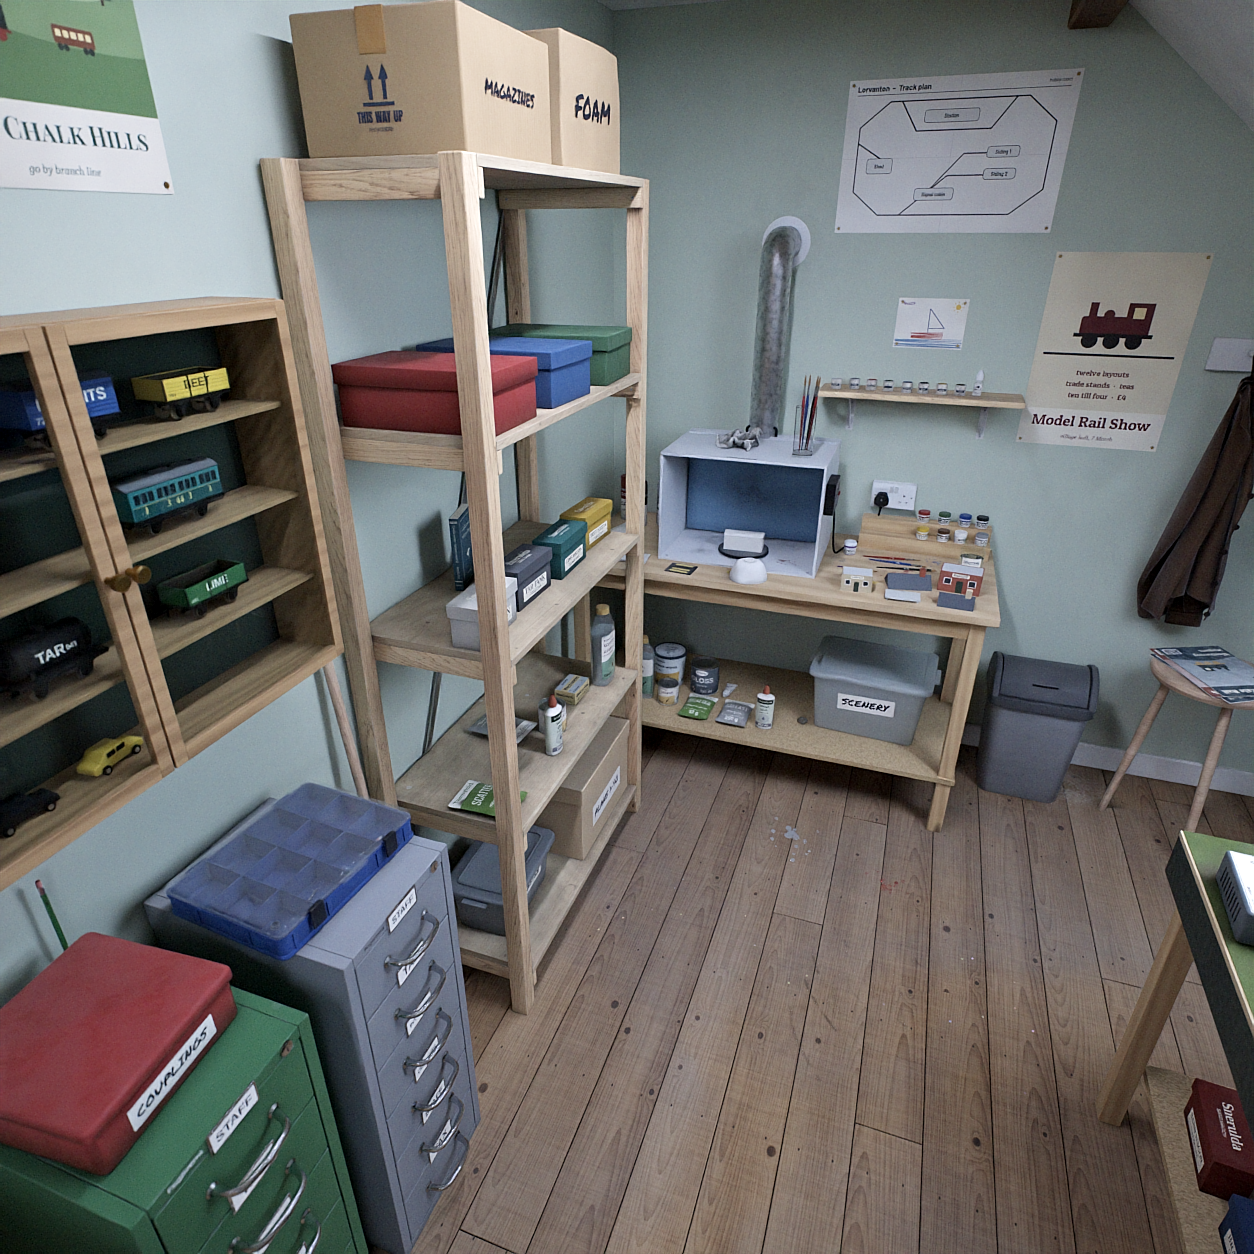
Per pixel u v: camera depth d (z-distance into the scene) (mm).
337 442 1562
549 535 2041
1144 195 2282
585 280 2658
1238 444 2319
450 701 2248
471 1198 1690
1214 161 2201
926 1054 1982
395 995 1386
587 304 2703
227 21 1256
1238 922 1292
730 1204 1678
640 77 2588
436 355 1621
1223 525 2409
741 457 2522
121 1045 1013
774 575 2611
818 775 2989
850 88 2410
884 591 2494
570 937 2310
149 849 1361
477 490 1464
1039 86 2260
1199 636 2717
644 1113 1851
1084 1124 1826
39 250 1049
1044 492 2694
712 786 2932
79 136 1073
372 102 1303
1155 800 2855
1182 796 2875
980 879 2512
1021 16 2212
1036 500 2713
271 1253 1166
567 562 2054
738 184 2620
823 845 2651
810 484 2761
